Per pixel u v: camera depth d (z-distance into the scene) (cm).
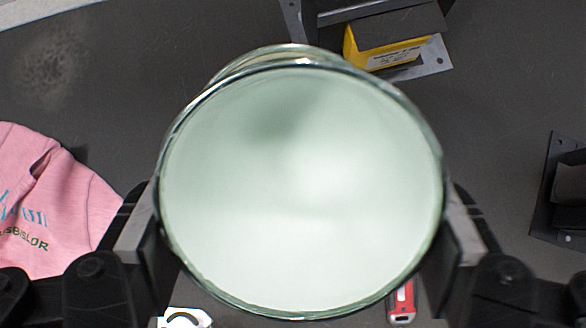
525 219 38.3
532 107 39.5
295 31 41.1
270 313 9.4
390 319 36.4
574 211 34.4
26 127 41.6
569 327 6.2
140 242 7.8
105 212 40.0
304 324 38.2
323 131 12.0
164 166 7.9
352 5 28.5
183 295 39.0
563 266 37.6
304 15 37.2
